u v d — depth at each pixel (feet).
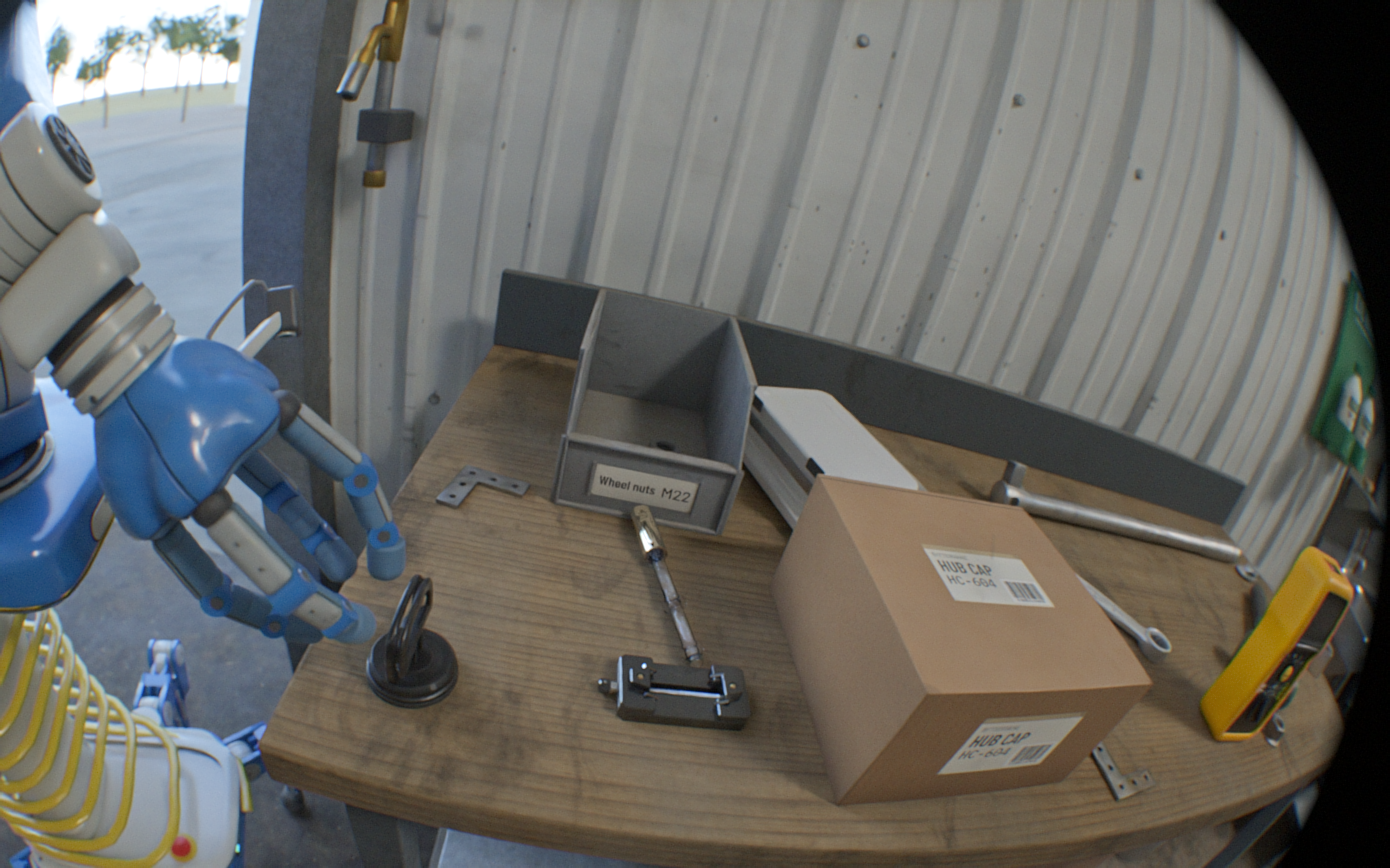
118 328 0.658
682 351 2.318
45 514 1.220
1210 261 2.221
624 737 1.188
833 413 2.143
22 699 1.519
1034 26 1.885
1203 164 2.011
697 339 2.290
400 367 2.970
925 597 1.142
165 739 2.460
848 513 1.347
